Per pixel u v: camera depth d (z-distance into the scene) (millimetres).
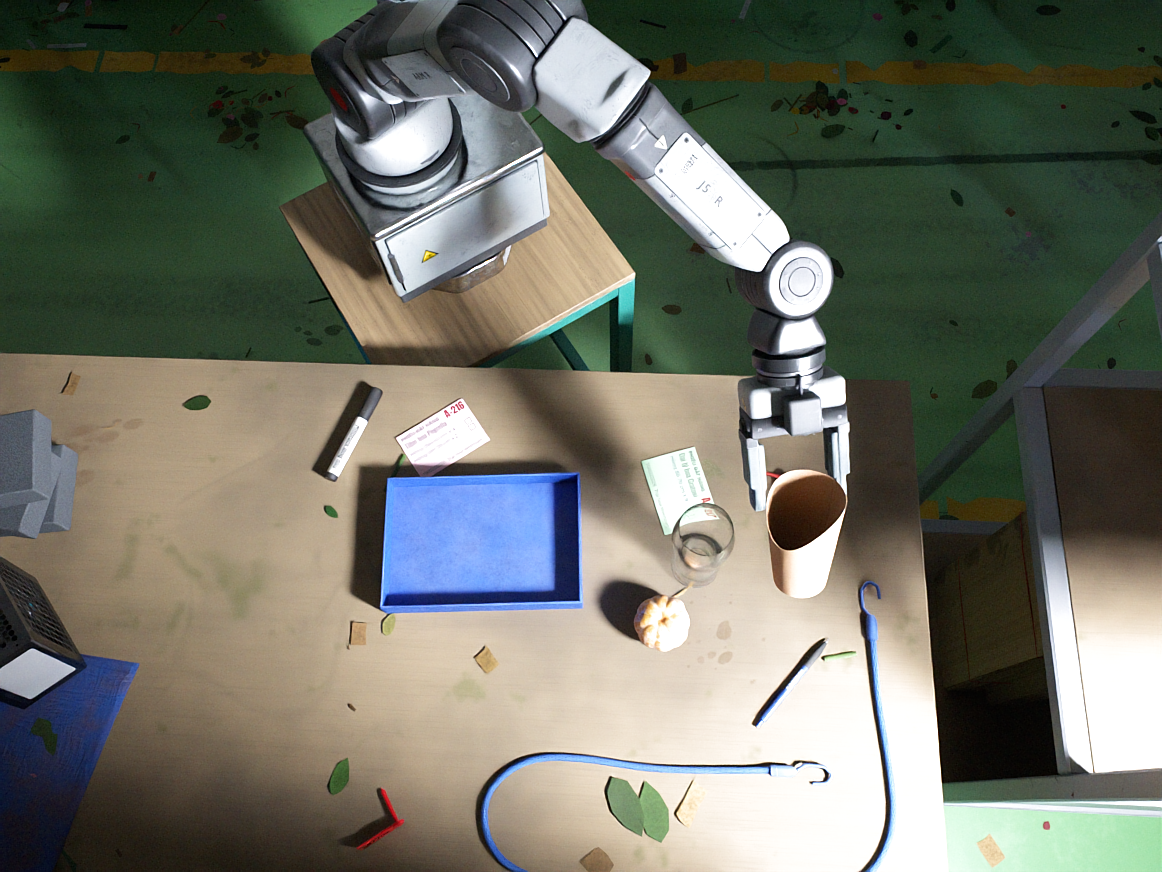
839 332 2234
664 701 1157
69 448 1279
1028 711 1807
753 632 1183
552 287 1438
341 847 1111
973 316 2236
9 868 1109
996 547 1591
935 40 2532
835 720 1142
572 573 1214
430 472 1272
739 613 1192
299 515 1259
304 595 1220
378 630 1201
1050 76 2475
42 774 1150
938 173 2382
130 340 2296
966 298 2254
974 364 2193
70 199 2451
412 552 1231
